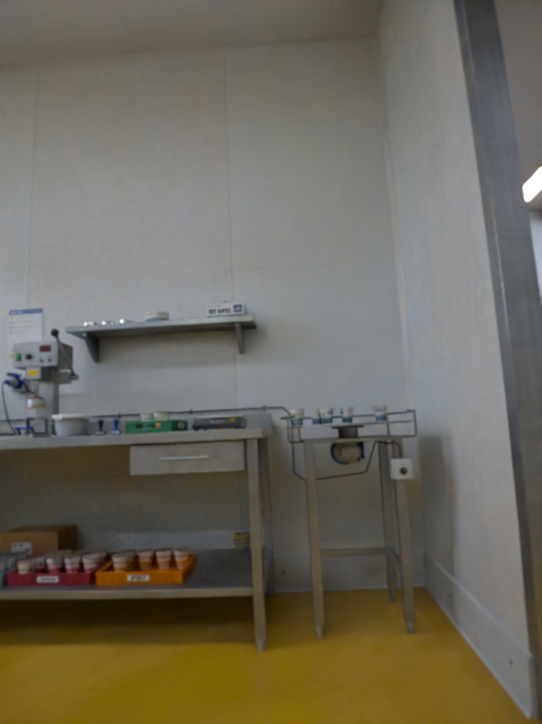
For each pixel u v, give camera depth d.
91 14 2.598
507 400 1.376
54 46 2.802
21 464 2.606
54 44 2.787
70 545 2.361
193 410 2.595
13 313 2.722
